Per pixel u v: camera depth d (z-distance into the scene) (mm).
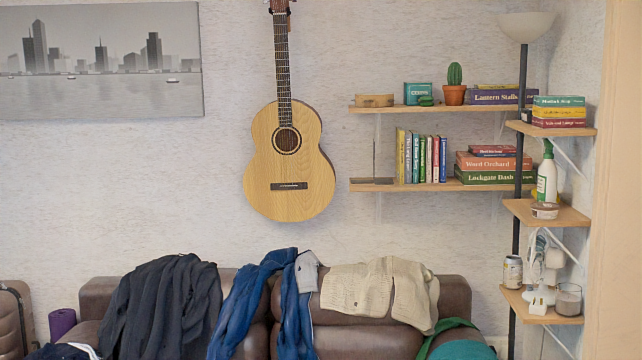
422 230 2526
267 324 2361
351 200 2512
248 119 2463
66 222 2578
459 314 2380
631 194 1729
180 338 2168
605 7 1739
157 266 2326
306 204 2420
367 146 2466
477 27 2359
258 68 2421
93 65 2407
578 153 1956
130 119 2481
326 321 2240
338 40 2388
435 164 2328
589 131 1783
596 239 1789
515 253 2249
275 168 2394
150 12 2357
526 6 2336
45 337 2686
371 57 2396
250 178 2407
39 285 2639
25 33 2392
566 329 2083
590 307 1832
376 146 2460
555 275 2004
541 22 2016
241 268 2338
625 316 1801
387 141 2459
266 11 2377
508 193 2481
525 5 2336
